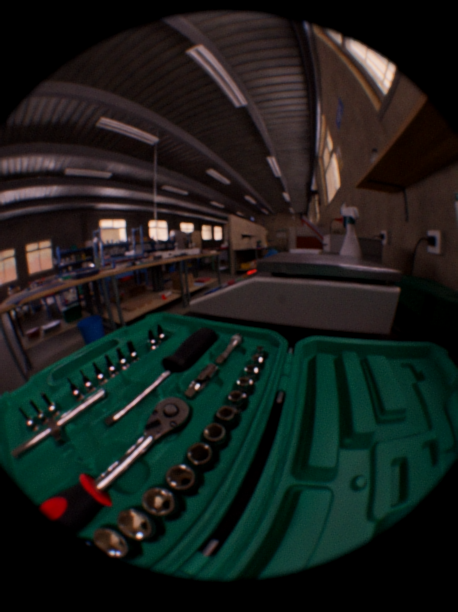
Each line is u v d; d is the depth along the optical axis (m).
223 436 0.072
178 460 0.060
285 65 0.688
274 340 0.174
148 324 0.235
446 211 0.161
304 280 0.208
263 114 2.082
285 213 13.092
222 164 4.278
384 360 0.110
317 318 0.209
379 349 0.128
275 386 0.108
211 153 3.659
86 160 2.413
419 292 0.206
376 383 0.091
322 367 0.123
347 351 0.135
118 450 0.062
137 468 0.055
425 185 0.231
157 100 1.432
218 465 0.059
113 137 2.069
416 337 0.153
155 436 0.071
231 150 3.705
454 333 0.106
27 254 3.575
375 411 0.072
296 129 2.430
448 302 0.116
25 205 2.276
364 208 1.001
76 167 2.465
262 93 1.461
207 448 0.065
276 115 2.048
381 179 0.432
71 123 0.978
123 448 0.064
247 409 0.096
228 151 3.751
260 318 0.247
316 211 6.017
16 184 1.162
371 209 0.867
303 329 0.245
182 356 0.148
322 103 1.061
